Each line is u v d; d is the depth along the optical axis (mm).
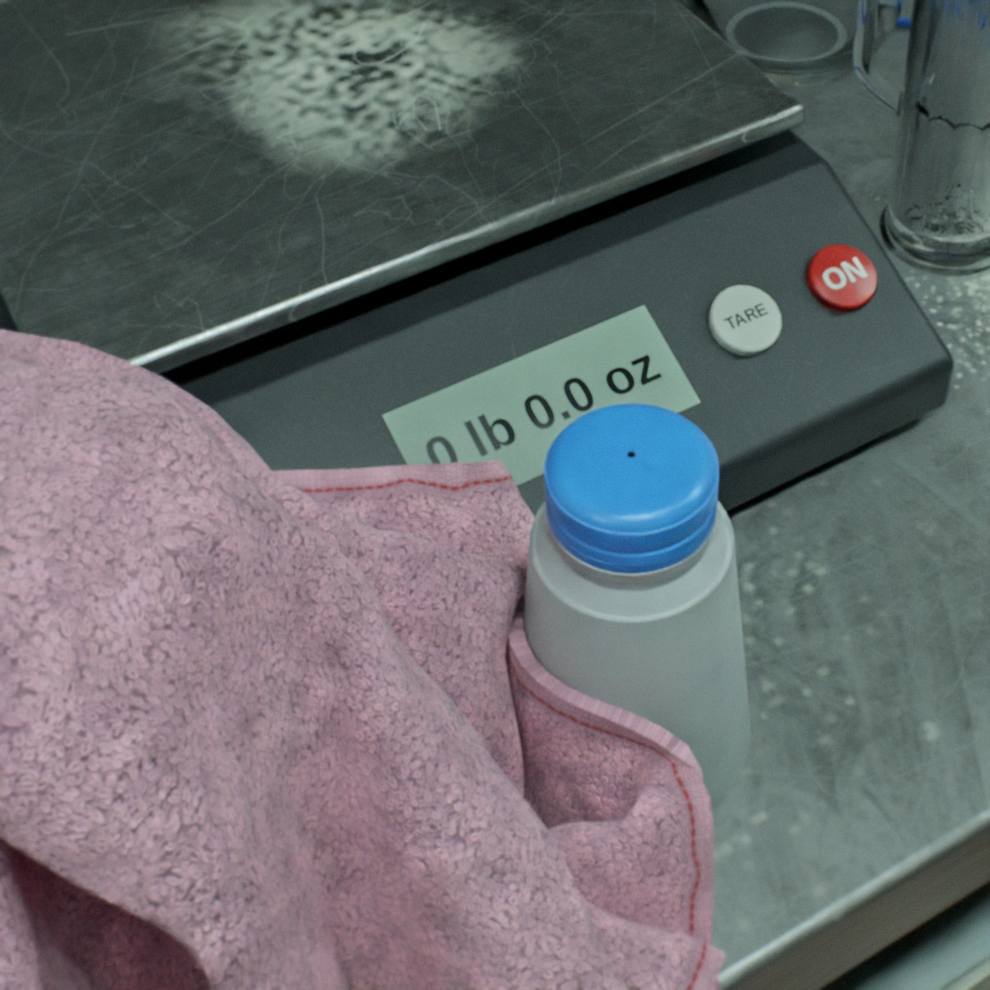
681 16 530
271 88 503
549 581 353
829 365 470
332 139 483
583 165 471
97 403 272
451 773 291
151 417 270
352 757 289
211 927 245
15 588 239
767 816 399
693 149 477
